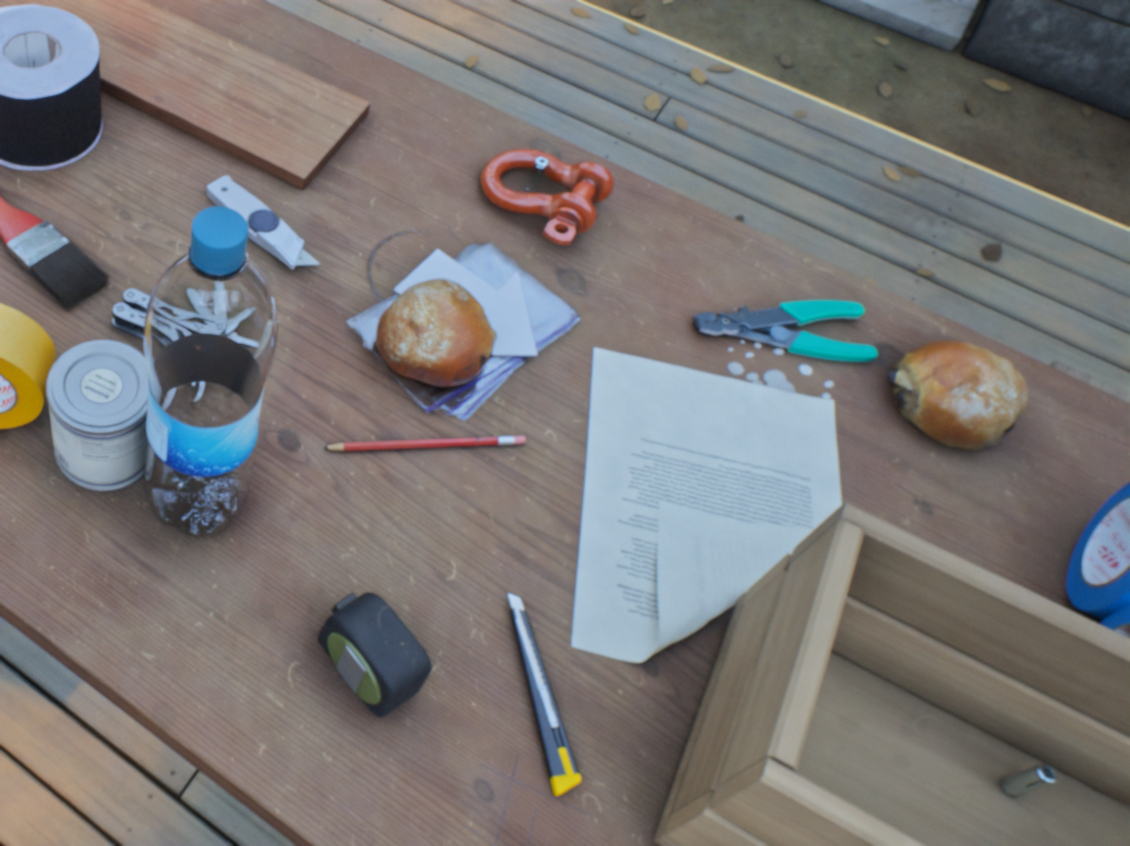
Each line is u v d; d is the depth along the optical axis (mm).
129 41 1243
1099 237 2161
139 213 1113
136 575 880
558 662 844
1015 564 900
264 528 907
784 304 1039
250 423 781
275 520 911
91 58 1104
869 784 764
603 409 981
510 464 947
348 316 1040
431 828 772
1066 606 879
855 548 708
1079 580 872
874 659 797
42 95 1069
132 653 842
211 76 1210
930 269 2105
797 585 736
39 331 903
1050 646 696
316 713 818
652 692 832
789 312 1035
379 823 773
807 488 937
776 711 654
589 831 772
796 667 663
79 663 837
